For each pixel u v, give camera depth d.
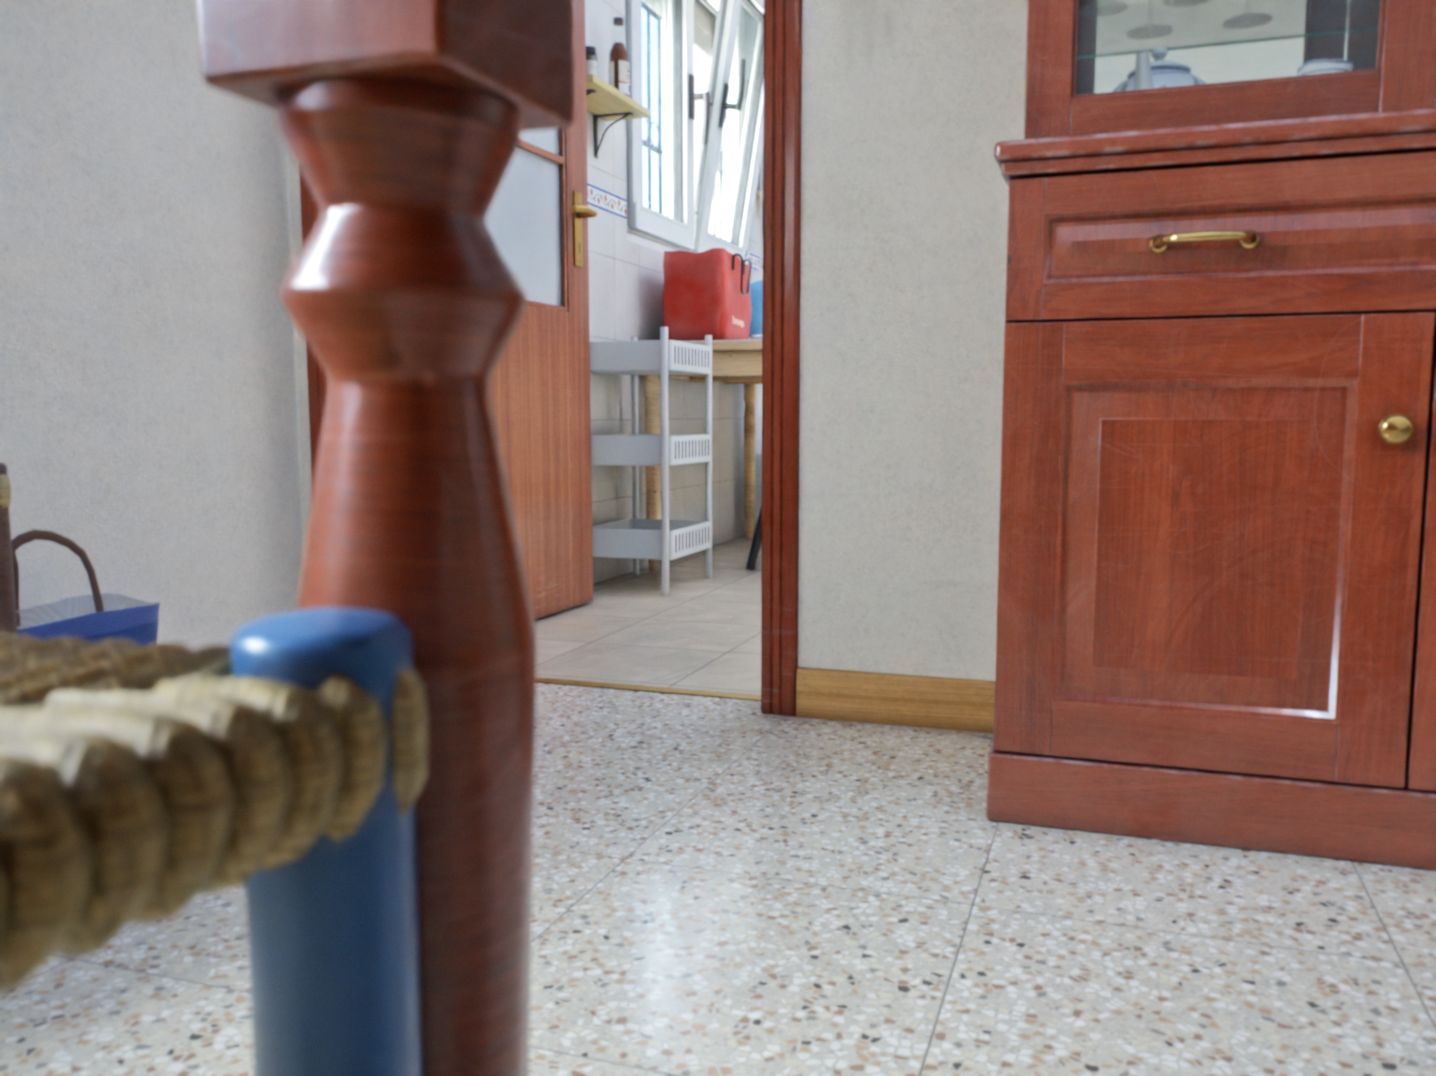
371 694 0.267
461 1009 0.322
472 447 0.317
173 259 1.982
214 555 2.094
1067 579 1.435
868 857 1.371
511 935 0.333
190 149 2.010
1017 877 1.312
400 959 0.279
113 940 1.158
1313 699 1.357
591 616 3.005
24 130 1.711
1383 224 1.282
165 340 1.972
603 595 3.354
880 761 1.750
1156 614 1.399
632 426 3.724
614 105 3.358
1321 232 1.301
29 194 1.722
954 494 1.894
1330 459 1.326
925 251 1.869
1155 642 1.403
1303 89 1.353
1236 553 1.363
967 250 1.848
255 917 0.271
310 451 2.290
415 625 0.305
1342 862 1.358
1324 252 1.306
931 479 1.903
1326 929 1.182
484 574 0.315
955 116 1.833
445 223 0.307
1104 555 1.411
